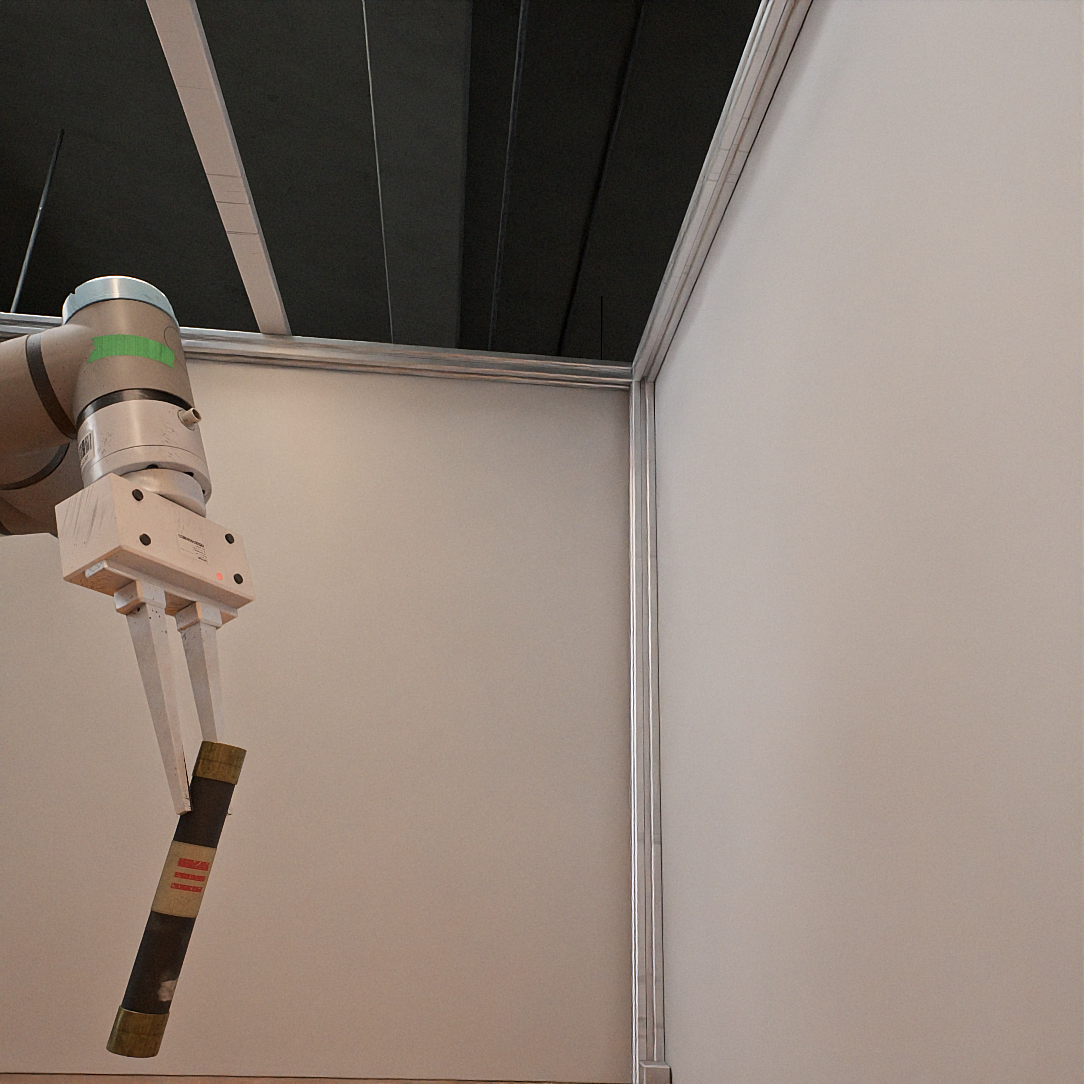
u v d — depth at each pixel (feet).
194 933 3.191
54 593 3.560
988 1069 1.283
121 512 1.404
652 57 10.299
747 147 2.732
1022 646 1.262
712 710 2.780
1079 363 1.180
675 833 3.145
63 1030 3.056
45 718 3.396
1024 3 1.358
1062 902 1.149
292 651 3.563
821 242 2.116
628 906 3.347
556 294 14.483
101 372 1.605
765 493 2.405
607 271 13.899
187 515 1.568
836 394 1.970
